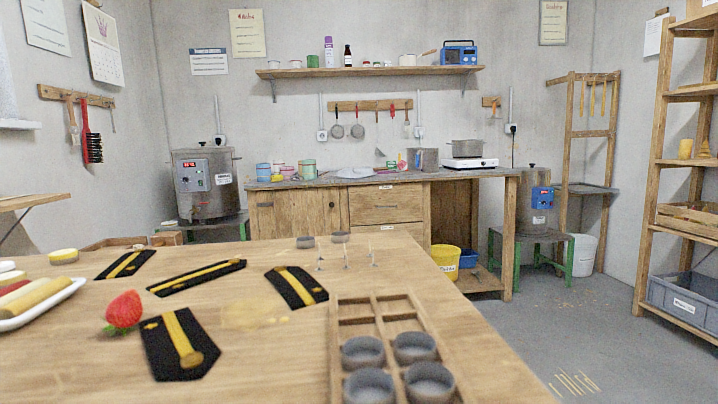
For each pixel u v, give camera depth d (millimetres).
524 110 2512
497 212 2634
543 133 2560
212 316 413
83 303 460
